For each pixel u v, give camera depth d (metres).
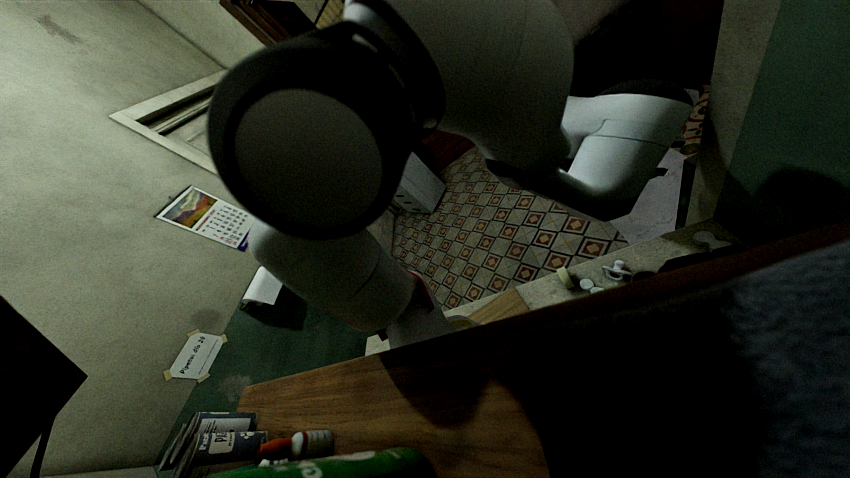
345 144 0.095
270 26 1.713
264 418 0.424
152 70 1.401
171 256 1.086
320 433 0.260
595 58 1.025
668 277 0.131
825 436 0.058
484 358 0.186
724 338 0.078
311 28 2.283
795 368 0.066
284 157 0.089
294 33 1.885
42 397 0.288
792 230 0.312
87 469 0.691
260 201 0.103
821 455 0.058
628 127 0.248
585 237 1.260
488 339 0.191
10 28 0.984
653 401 0.083
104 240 0.937
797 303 0.070
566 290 0.546
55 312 0.771
